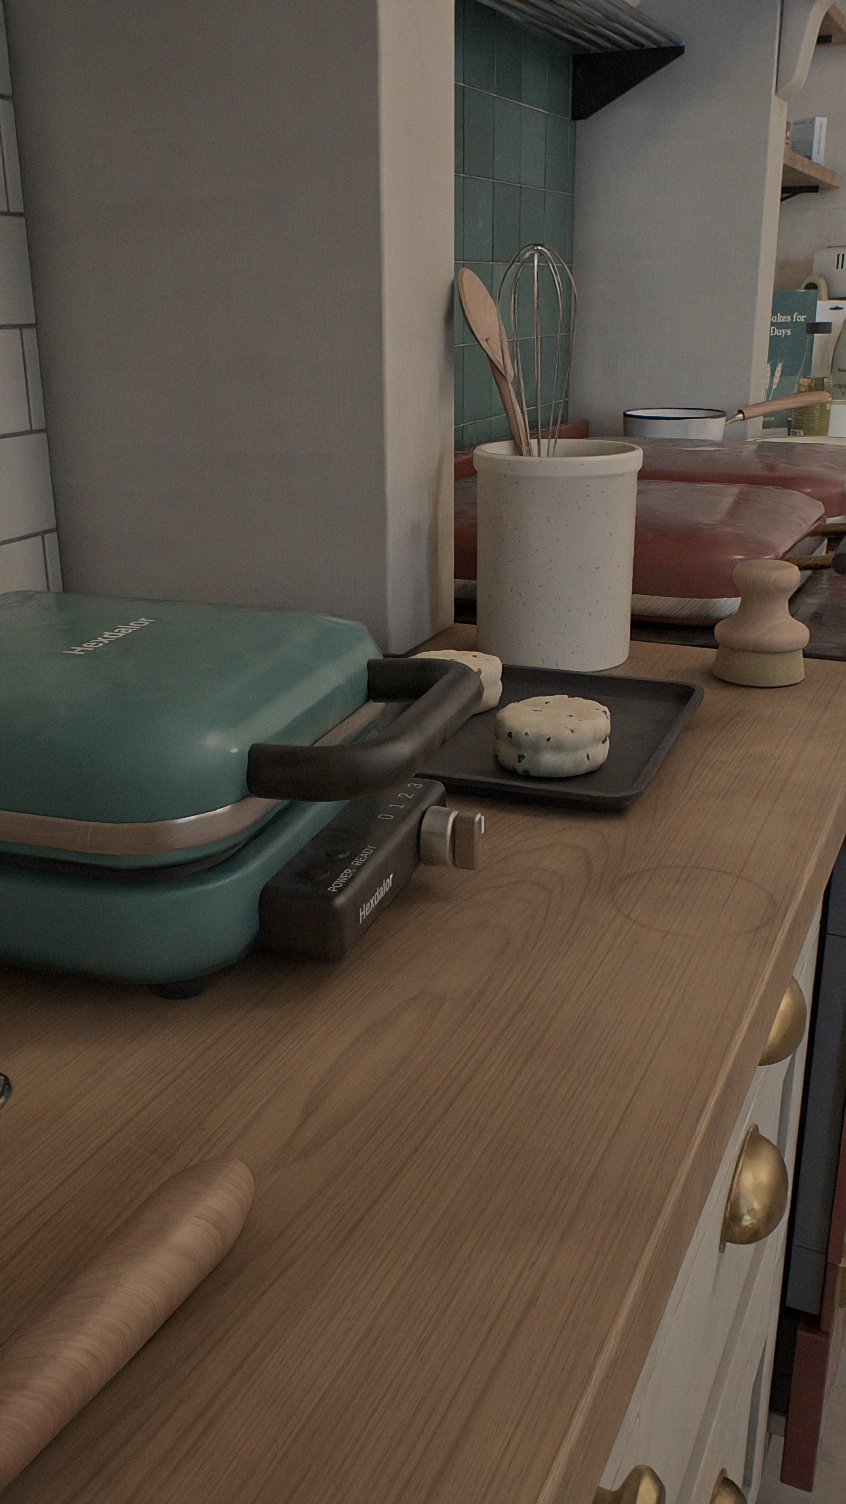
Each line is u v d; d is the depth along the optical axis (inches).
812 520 46.40
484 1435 12.25
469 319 37.31
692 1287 26.24
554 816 26.51
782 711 32.84
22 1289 14.11
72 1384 11.68
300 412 36.13
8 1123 16.93
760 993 19.91
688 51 74.64
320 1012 19.43
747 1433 43.95
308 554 37.43
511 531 35.18
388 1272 14.29
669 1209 15.26
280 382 36.10
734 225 76.48
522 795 26.94
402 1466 11.94
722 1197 28.46
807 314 94.73
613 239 79.58
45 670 20.51
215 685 20.10
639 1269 14.30
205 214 35.47
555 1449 12.09
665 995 19.79
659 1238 14.83
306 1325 13.57
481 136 66.01
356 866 20.57
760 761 29.42
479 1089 17.53
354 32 32.25
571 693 34.15
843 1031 41.62
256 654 21.65
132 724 18.58
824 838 25.43
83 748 18.26
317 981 20.30
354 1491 11.69
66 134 36.49
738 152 75.18
